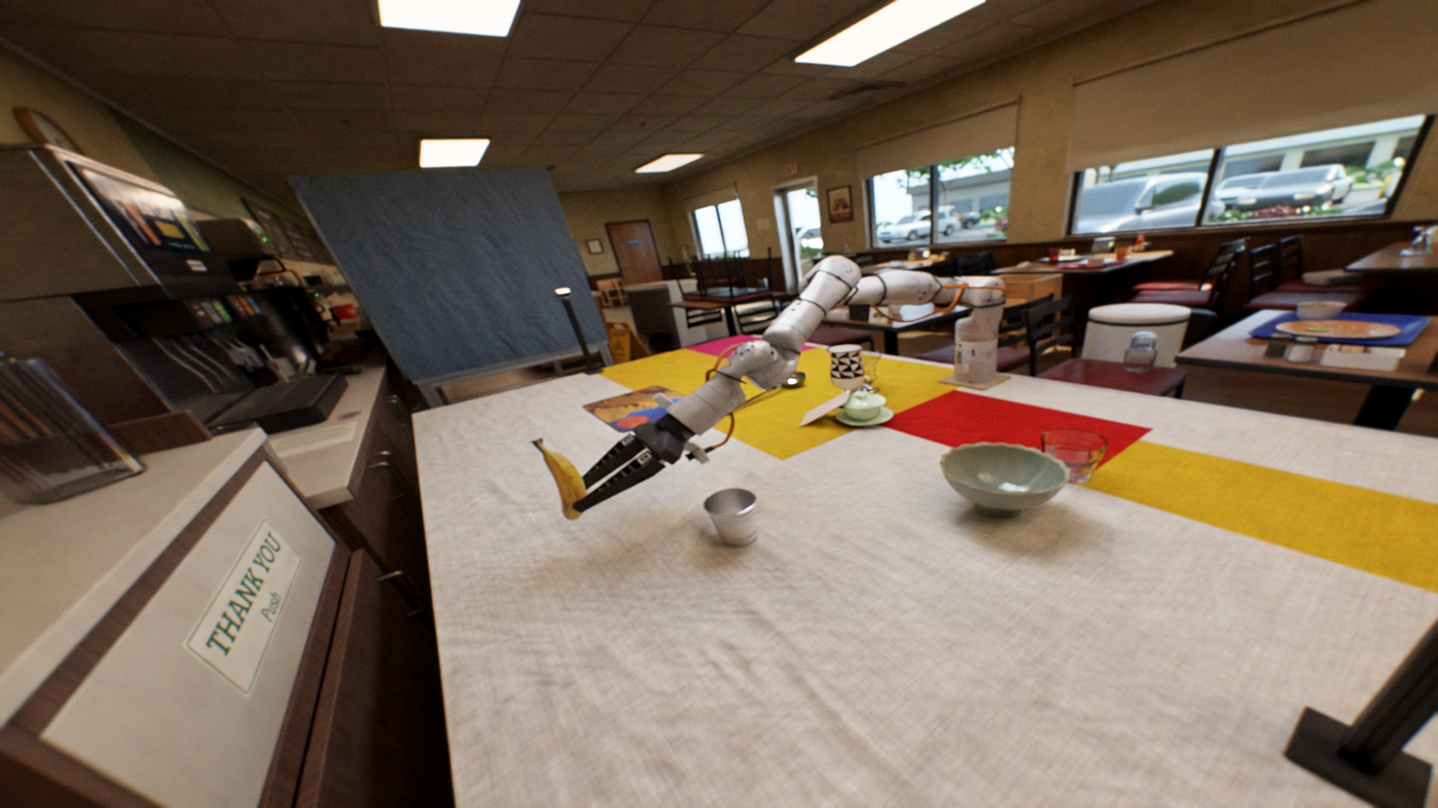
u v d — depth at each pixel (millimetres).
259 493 692
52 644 320
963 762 381
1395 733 315
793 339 766
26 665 300
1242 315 2720
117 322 1043
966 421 996
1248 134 3121
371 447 1312
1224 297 3574
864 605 550
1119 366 1937
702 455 743
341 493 872
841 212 6178
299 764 495
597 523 786
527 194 2069
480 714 474
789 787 379
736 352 730
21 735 291
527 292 2192
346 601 750
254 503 667
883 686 452
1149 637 468
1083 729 394
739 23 2814
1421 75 2549
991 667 457
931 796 362
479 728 459
